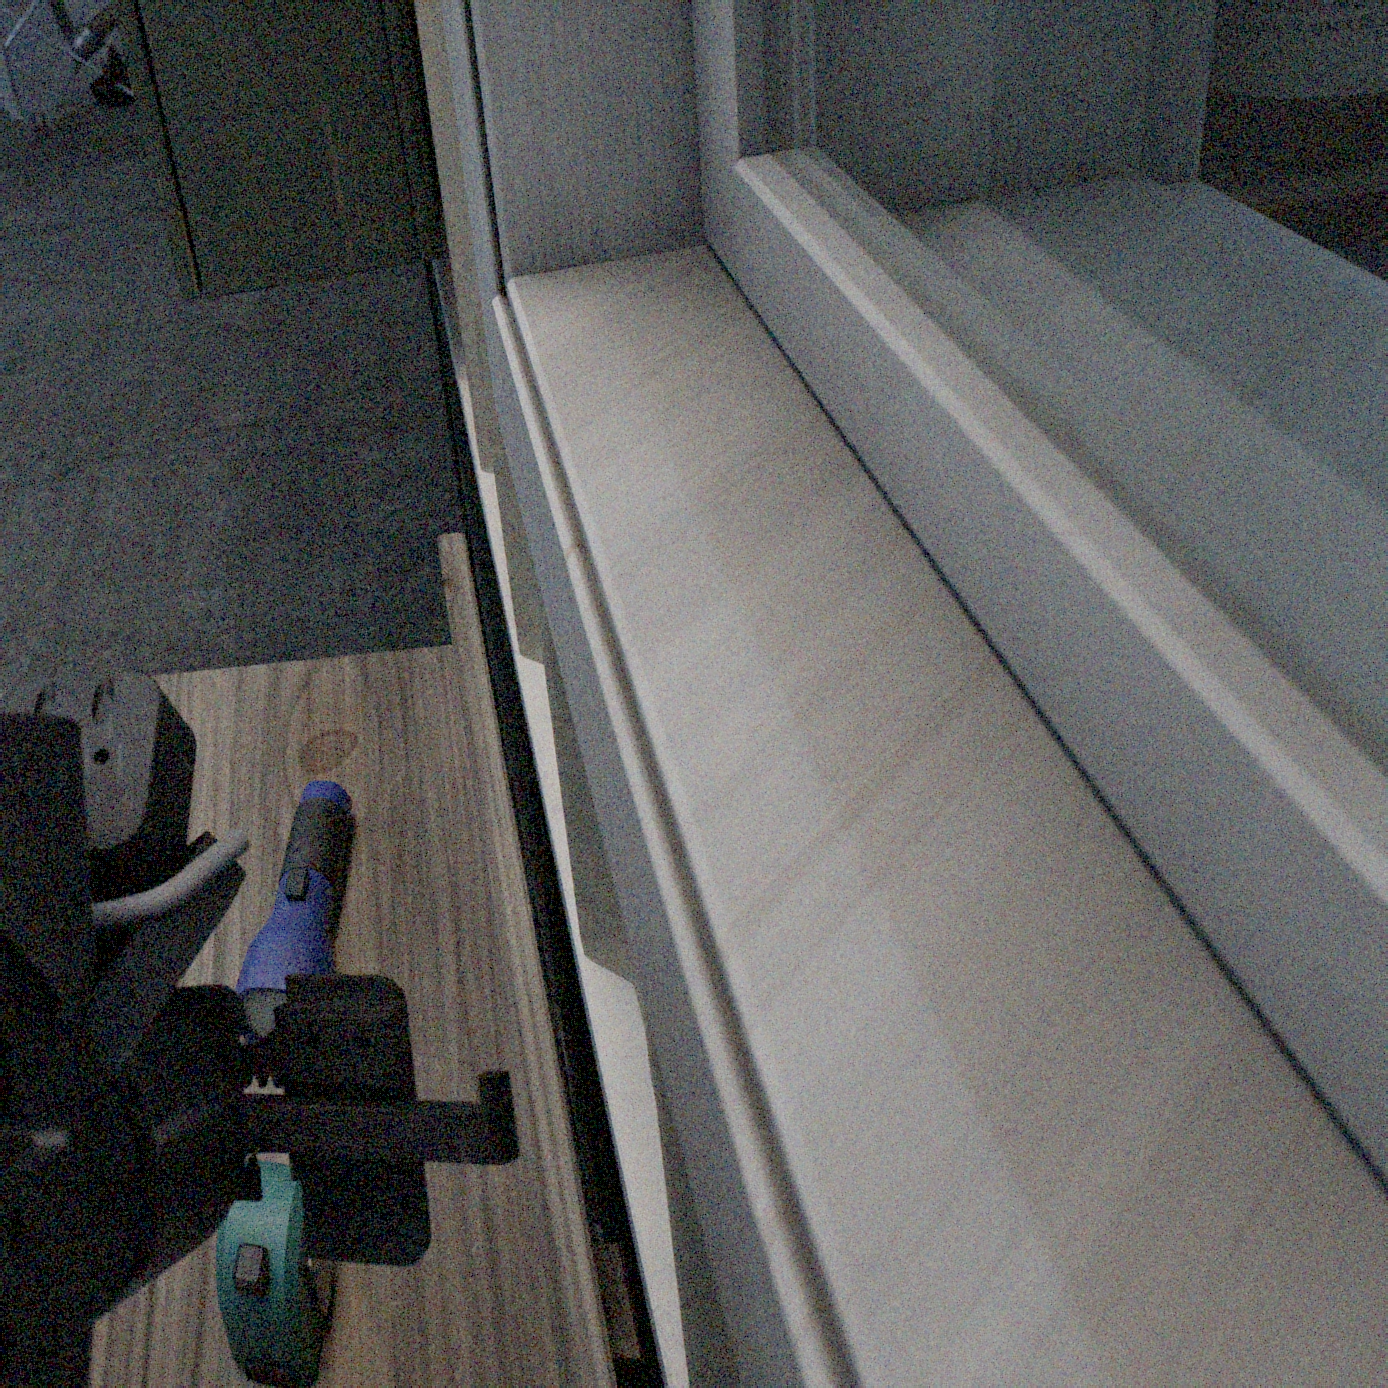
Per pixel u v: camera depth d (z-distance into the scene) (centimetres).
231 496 303.4
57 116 668.4
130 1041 28.0
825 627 26.5
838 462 31.2
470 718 83.1
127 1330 66.0
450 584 95.5
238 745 101.0
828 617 26.8
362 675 104.6
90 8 924.9
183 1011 32.6
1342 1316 15.2
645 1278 52.1
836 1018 19.5
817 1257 17.3
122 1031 28.0
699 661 26.5
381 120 106.9
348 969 81.1
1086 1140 17.3
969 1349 15.7
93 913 29.7
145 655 258.6
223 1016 32.2
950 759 23.0
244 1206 62.5
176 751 32.9
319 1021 32.3
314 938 78.1
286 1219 61.6
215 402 347.0
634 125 41.9
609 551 30.3
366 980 33.3
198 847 32.1
